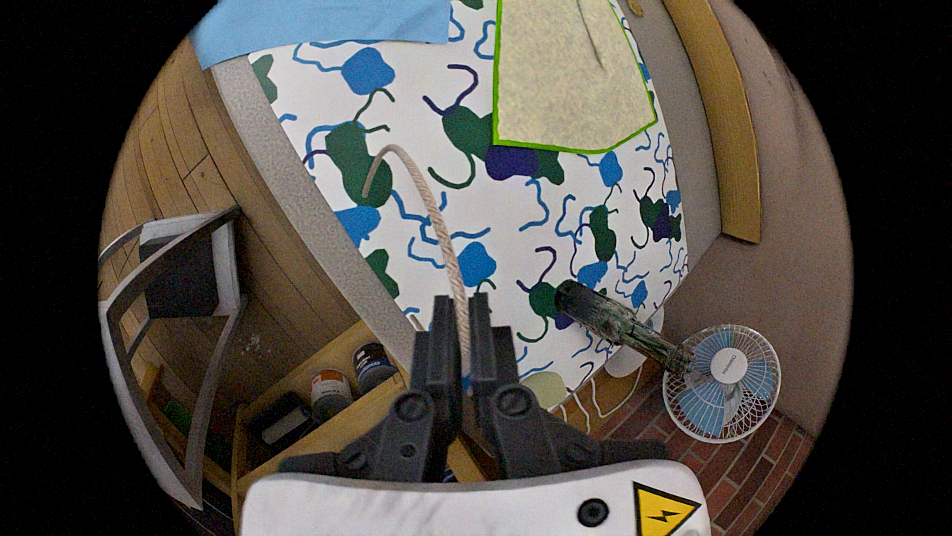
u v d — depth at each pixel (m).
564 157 0.299
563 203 0.316
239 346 0.984
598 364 0.429
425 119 0.234
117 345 0.149
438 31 0.209
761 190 0.388
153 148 0.588
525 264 0.318
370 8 0.178
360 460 0.071
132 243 0.635
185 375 0.881
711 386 0.435
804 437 0.368
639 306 0.433
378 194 0.238
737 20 0.188
